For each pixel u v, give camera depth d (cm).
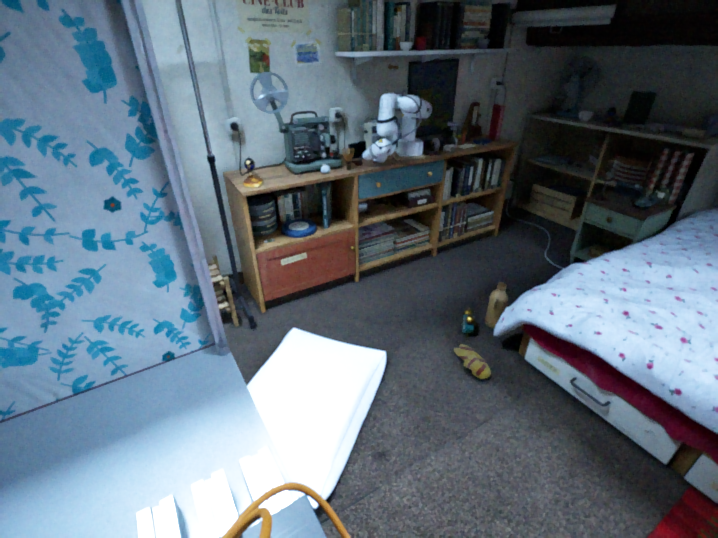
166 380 64.3
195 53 173.7
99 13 43.5
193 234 59.0
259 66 189.4
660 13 189.4
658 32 204.3
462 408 156.9
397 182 219.9
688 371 119.1
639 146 279.9
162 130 50.2
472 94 266.2
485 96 273.0
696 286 163.3
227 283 188.4
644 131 243.9
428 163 225.4
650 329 137.4
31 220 48.6
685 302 149.8
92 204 51.4
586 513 121.9
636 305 147.4
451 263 258.6
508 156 262.7
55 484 49.3
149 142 51.7
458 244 280.0
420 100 191.7
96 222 52.6
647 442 137.3
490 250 274.1
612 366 140.0
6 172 45.3
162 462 51.8
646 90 268.2
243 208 180.3
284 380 151.2
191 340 68.8
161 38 165.0
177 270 61.7
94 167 49.7
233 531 28.7
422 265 256.6
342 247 221.6
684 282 164.3
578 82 276.9
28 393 57.8
